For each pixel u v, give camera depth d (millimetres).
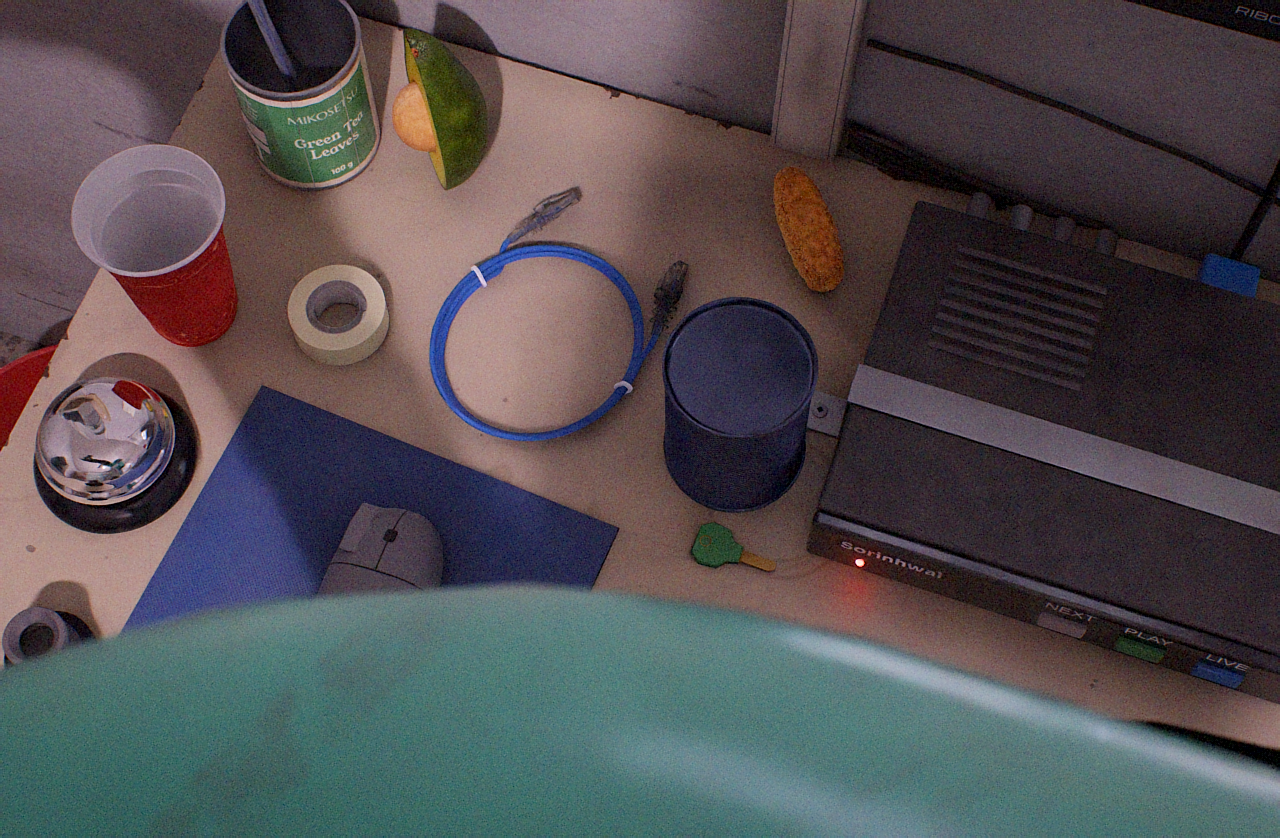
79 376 1016
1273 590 917
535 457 996
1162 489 939
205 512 978
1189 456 949
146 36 1253
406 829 63
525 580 962
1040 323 983
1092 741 71
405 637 69
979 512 934
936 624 956
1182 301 989
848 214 1065
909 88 1020
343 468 989
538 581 962
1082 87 970
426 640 69
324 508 979
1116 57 940
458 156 1015
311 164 1042
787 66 1006
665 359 912
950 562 922
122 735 66
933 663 77
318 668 68
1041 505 936
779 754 66
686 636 71
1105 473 942
